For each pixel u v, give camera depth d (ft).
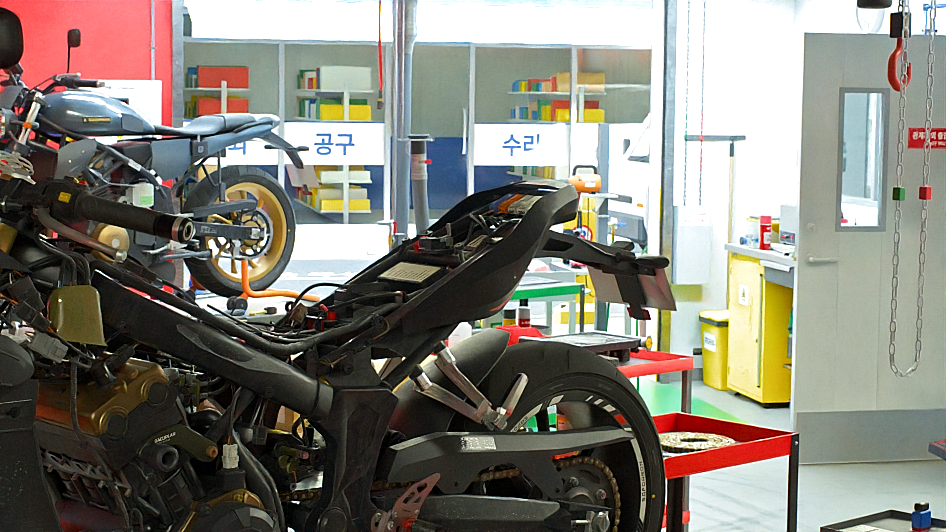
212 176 27.832
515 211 11.085
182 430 8.935
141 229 8.117
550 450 10.913
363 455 9.836
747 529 25.107
